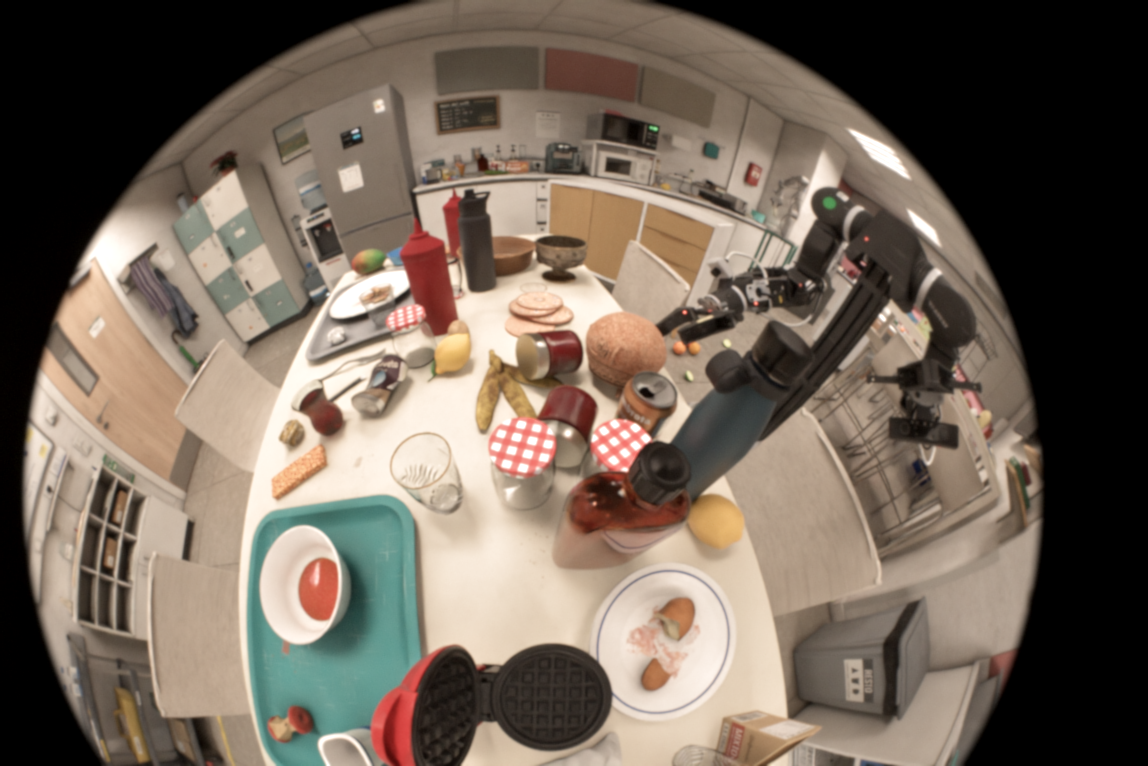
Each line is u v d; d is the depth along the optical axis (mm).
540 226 1694
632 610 301
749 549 332
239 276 1153
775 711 232
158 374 755
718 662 262
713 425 217
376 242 1428
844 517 323
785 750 155
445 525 348
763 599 302
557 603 311
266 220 942
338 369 463
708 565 326
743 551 331
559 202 1251
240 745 565
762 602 301
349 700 248
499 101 766
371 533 337
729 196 1378
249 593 274
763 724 188
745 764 138
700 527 304
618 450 277
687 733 238
